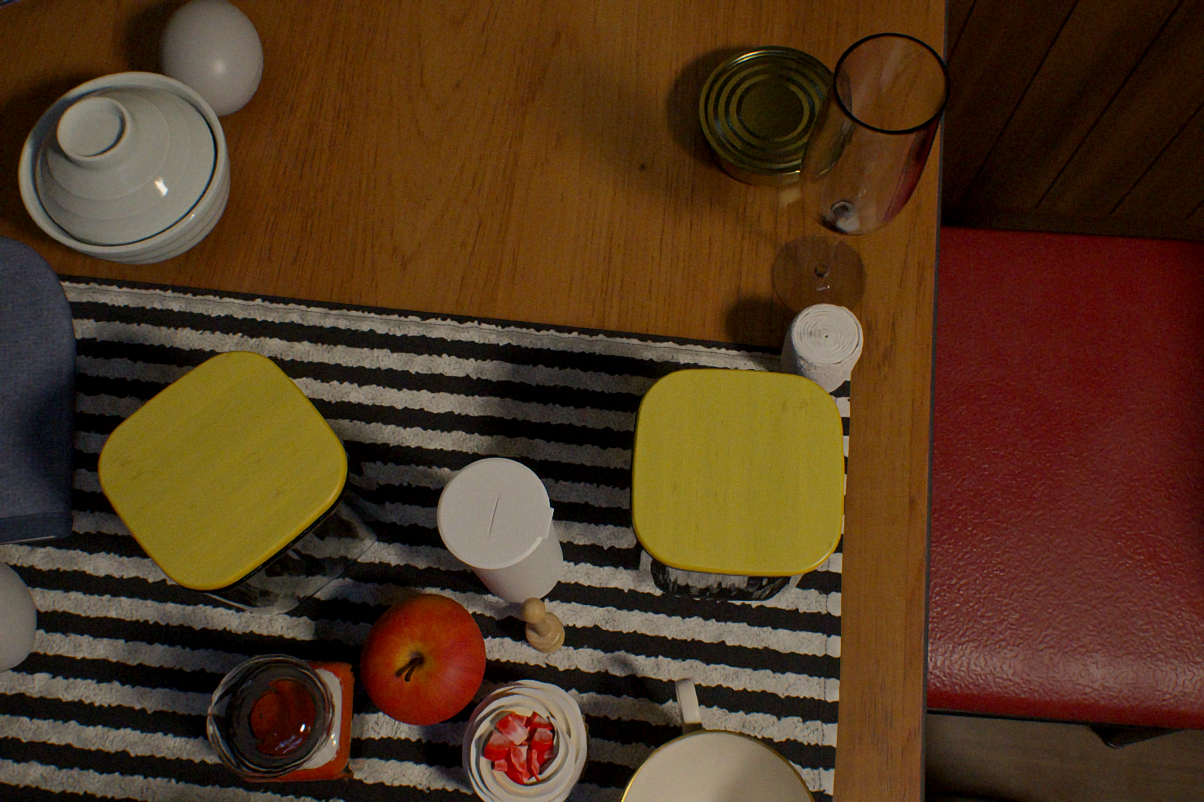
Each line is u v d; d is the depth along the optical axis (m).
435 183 0.749
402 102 0.769
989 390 0.964
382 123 0.764
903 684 0.643
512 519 0.534
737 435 0.565
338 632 0.655
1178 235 1.447
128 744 0.638
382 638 0.594
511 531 0.533
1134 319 0.983
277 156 0.758
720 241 0.732
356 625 0.656
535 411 0.694
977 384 0.966
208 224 0.697
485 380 0.701
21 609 0.626
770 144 0.722
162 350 0.712
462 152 0.756
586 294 0.722
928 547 0.669
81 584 0.667
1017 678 0.896
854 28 0.780
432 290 0.725
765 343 0.709
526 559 0.545
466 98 0.769
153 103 0.674
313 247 0.737
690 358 0.703
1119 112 1.219
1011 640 0.901
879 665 0.647
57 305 0.702
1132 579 0.913
